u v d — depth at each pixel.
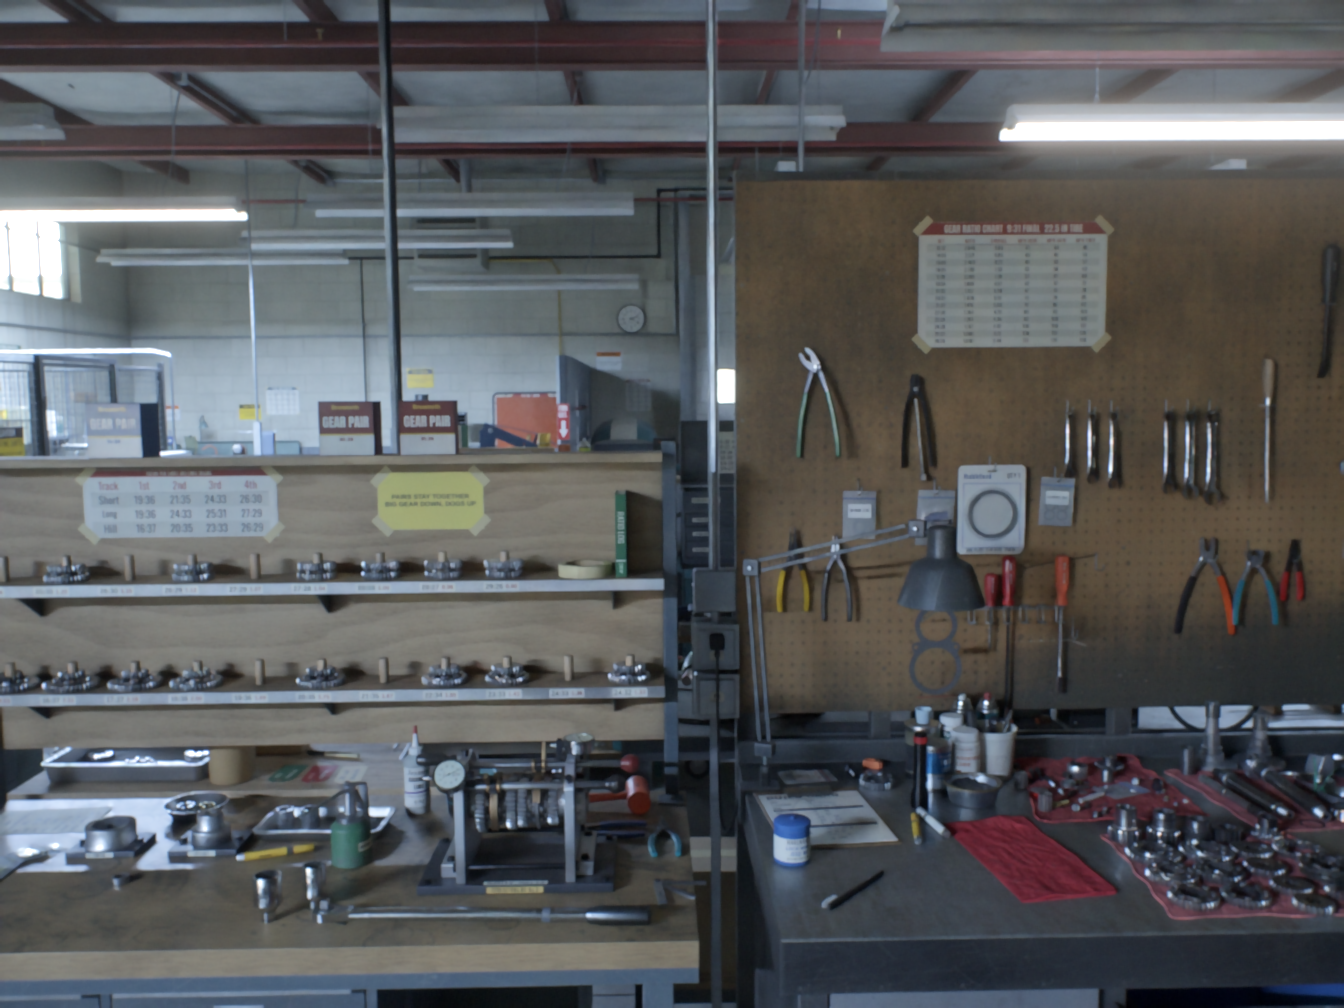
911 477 2.673
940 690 2.587
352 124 9.996
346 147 9.395
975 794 2.380
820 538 2.682
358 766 2.717
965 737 2.499
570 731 2.481
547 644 2.462
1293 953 1.844
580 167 12.693
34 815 2.397
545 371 13.037
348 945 1.817
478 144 9.412
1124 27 3.833
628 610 2.458
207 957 1.807
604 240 12.910
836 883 2.031
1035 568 2.700
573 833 2.001
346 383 13.003
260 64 7.287
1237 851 2.129
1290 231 2.637
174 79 8.655
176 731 2.463
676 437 13.141
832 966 1.830
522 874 2.042
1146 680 2.734
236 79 9.019
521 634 2.458
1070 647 2.720
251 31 7.335
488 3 7.325
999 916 1.898
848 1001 1.889
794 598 2.695
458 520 2.430
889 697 2.723
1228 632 2.709
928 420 2.640
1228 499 2.694
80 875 2.094
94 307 12.063
